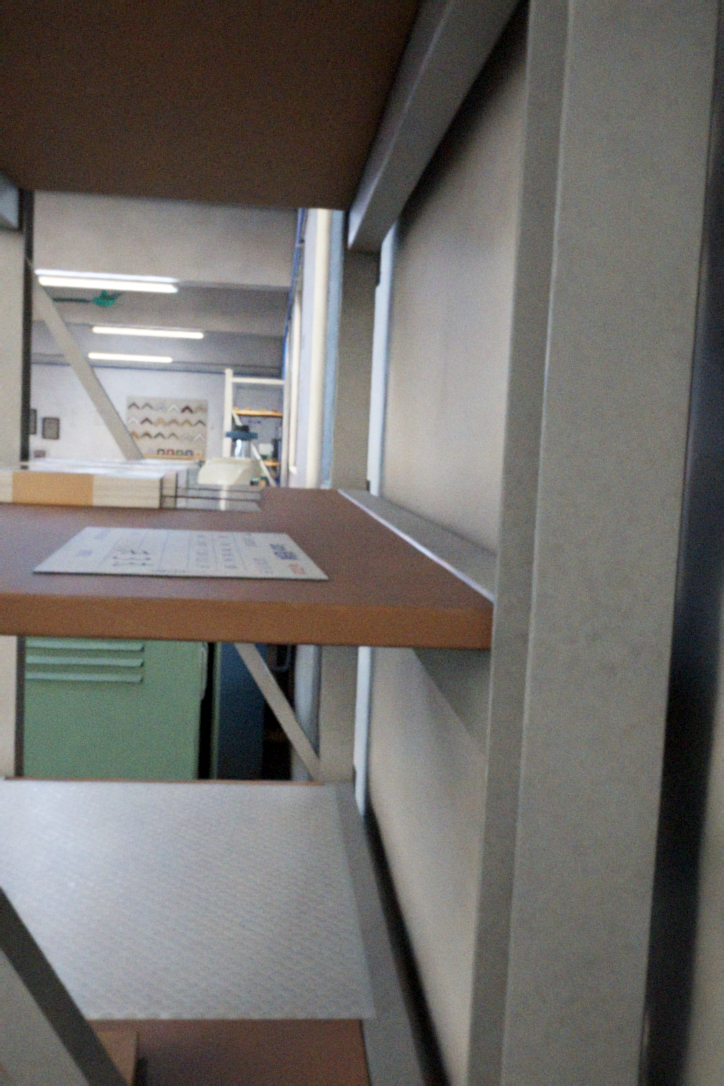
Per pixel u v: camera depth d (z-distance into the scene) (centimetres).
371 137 91.1
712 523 32.0
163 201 756.2
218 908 90.4
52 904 89.3
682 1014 32.7
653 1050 35.0
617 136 28.2
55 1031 30.6
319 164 100.7
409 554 51.1
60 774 195.0
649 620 29.5
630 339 28.7
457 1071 67.1
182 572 39.3
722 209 32.2
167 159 101.5
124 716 195.1
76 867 97.2
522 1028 30.3
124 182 111.6
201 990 76.9
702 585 32.5
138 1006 74.0
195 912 89.4
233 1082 66.3
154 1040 70.5
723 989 30.0
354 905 92.3
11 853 99.7
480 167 71.5
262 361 1580.2
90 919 86.9
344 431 123.0
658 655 29.6
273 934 86.1
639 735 29.8
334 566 44.5
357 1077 67.4
